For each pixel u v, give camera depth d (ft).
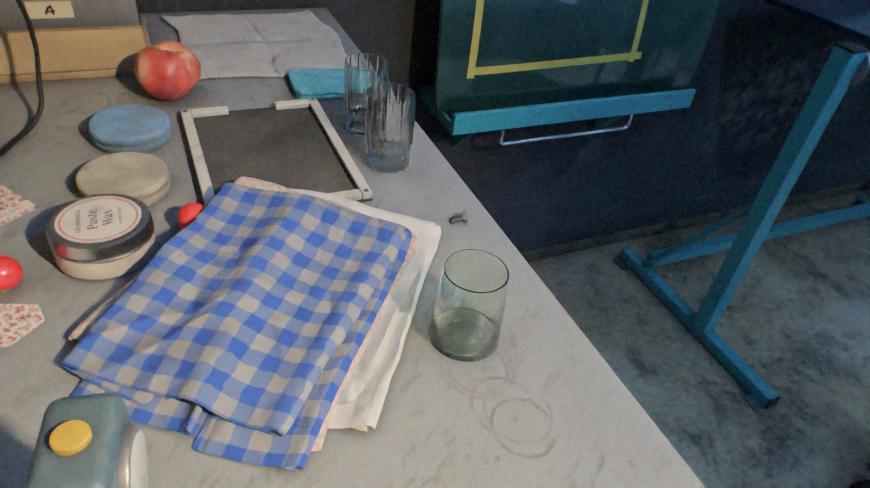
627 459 1.849
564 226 7.111
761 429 5.742
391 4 4.675
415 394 1.942
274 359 1.881
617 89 5.388
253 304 1.994
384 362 1.998
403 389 1.952
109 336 1.879
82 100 3.080
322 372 1.889
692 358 6.337
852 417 5.977
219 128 2.999
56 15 3.115
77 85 3.189
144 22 3.792
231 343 1.863
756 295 7.230
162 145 2.854
